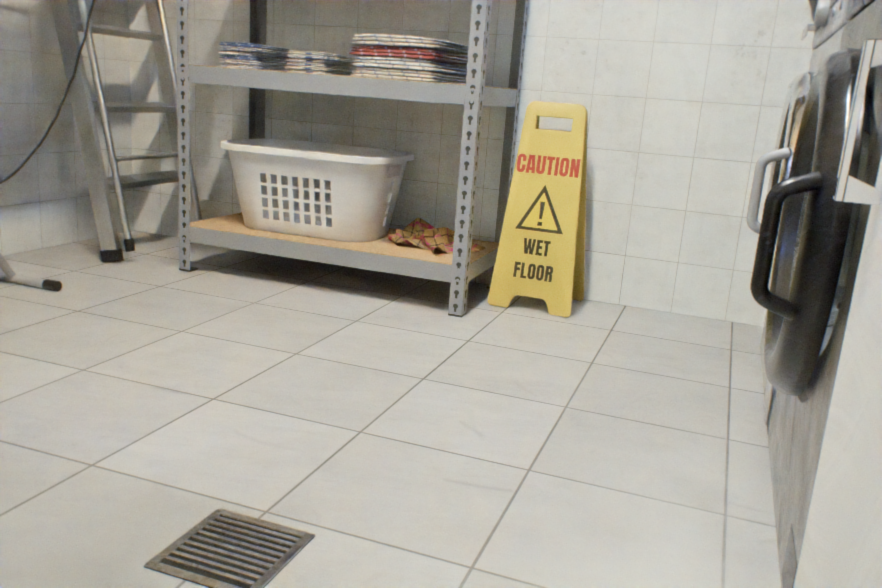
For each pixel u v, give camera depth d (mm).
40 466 1190
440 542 1065
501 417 1491
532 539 1089
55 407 1395
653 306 2351
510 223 2241
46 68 2475
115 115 2774
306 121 2614
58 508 1082
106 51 2693
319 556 1014
